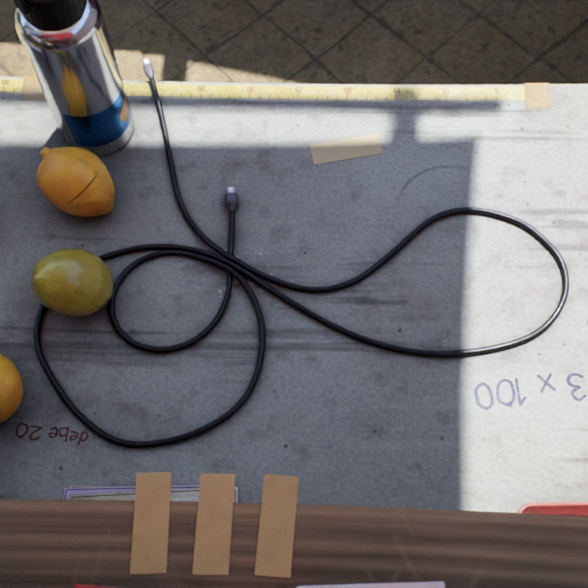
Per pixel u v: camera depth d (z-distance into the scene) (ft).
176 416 2.698
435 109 3.144
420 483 2.599
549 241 2.900
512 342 2.755
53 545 1.577
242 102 3.175
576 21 6.462
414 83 6.282
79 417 2.685
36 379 2.758
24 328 2.830
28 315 2.848
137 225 2.977
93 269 2.710
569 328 2.790
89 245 2.949
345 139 3.100
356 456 2.635
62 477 2.630
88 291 2.692
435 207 2.980
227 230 2.962
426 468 2.616
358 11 6.557
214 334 2.807
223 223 2.973
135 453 2.654
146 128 3.137
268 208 2.993
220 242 2.943
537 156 3.053
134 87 3.210
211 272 2.898
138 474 1.622
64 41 2.621
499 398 2.699
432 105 3.151
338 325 2.794
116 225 2.978
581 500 2.572
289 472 2.619
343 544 1.565
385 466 2.621
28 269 2.916
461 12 6.527
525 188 3.002
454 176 3.029
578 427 2.659
